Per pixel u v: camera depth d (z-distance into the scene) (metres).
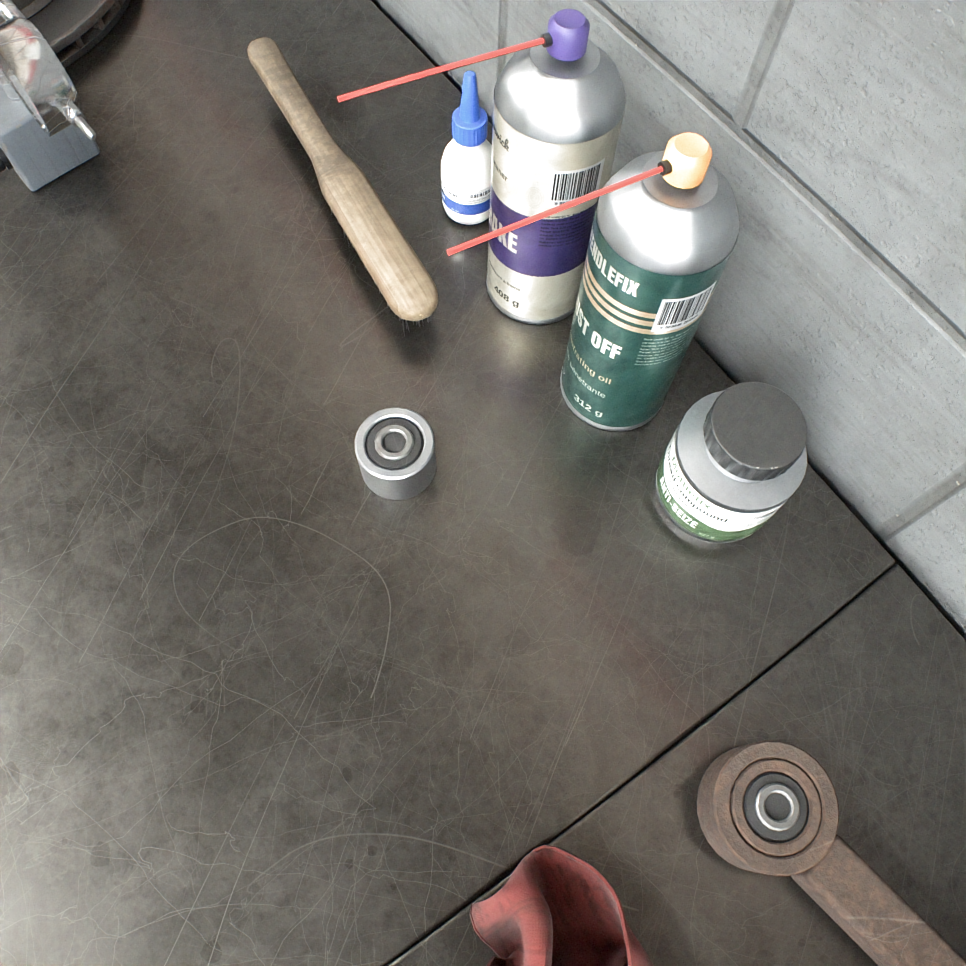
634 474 0.474
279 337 0.507
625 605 0.442
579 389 0.462
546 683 0.424
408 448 0.441
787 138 0.379
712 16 0.376
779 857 0.363
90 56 0.610
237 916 0.375
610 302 0.378
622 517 0.463
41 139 0.526
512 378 0.498
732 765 0.378
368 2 0.639
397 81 0.339
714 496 0.408
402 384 0.495
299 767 0.404
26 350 0.500
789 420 0.396
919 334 0.374
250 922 0.374
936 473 0.413
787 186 0.396
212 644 0.428
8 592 0.436
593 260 0.373
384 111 0.589
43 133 0.524
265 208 0.549
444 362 0.502
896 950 0.349
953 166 0.312
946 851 0.392
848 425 0.454
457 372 0.499
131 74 0.602
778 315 0.456
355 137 0.577
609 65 0.373
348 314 0.515
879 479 0.455
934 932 0.353
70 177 0.558
